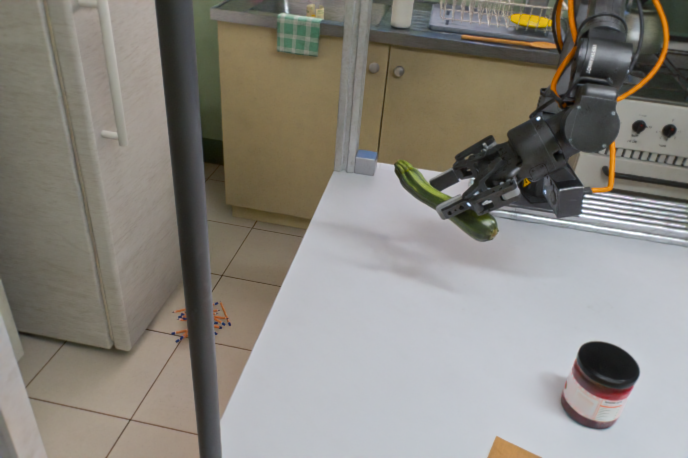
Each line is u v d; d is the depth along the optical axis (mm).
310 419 650
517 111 1946
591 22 724
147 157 1638
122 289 1628
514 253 956
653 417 692
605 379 629
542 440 652
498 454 630
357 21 997
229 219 2456
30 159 1429
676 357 781
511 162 742
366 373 713
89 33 1287
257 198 2333
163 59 299
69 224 1516
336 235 959
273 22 1908
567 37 940
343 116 1084
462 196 754
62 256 1582
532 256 952
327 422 649
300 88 2052
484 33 1900
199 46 2556
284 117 2123
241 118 2159
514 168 730
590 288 892
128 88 1480
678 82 1783
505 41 1846
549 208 1015
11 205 1520
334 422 649
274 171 2252
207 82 2639
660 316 850
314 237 949
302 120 2115
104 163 1431
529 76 1879
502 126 1983
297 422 646
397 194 1089
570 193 754
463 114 1987
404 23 1899
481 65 1890
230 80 2088
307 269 877
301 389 685
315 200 2285
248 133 2187
